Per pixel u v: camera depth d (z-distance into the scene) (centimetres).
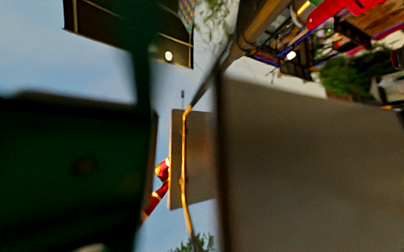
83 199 22.3
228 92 19.4
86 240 20.5
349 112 38.7
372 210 32.7
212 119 17.2
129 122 26.9
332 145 31.4
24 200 20.1
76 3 147.4
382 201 35.7
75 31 141.0
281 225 19.8
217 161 16.5
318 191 25.6
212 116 17.3
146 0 6.7
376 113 46.8
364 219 30.5
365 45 260.8
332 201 27.0
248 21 12.5
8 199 19.7
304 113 28.6
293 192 22.4
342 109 37.2
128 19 7.6
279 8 124.6
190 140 61.2
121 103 27.2
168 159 88.4
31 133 21.1
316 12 149.2
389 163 42.8
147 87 15.1
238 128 19.1
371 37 276.7
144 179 26.5
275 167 21.5
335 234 25.1
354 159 34.6
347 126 36.6
